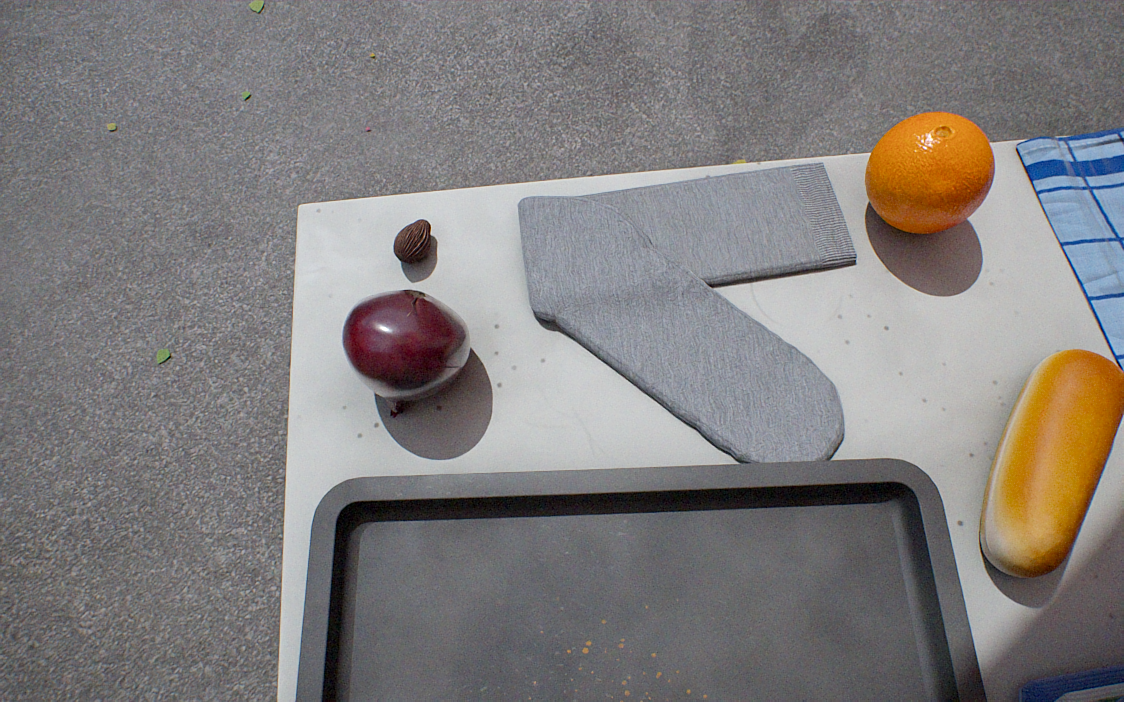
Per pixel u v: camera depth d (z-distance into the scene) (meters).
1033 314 0.477
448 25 1.514
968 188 0.434
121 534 1.127
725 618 0.405
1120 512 0.429
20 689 1.046
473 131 1.411
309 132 1.413
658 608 0.407
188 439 1.184
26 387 1.220
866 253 0.495
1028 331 0.473
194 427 1.191
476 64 1.474
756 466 0.419
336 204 0.513
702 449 0.445
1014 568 0.393
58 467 1.168
